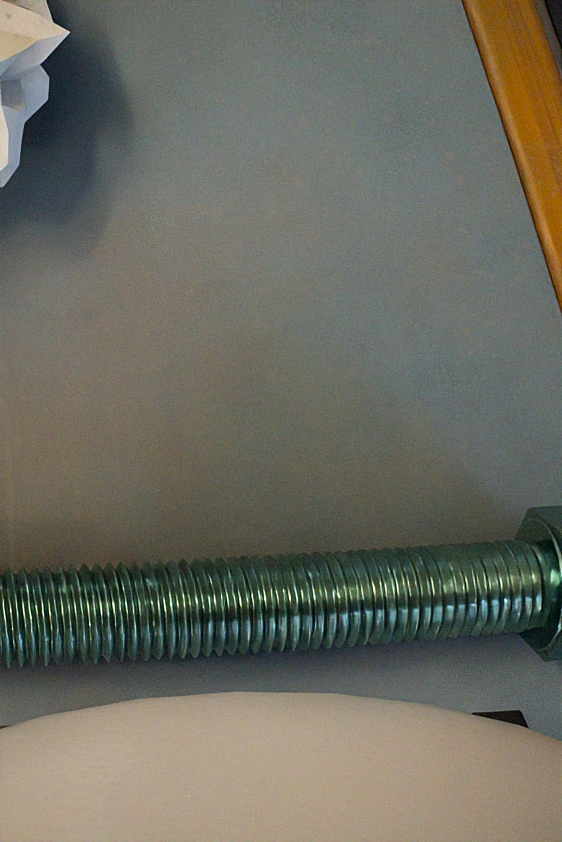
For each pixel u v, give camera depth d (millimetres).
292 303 195
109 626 166
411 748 77
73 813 69
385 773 73
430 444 196
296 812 68
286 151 200
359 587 174
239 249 195
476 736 81
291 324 194
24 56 170
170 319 190
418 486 194
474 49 213
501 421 199
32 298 186
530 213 209
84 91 194
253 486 188
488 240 206
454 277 203
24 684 174
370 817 68
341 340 196
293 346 194
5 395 182
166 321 190
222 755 74
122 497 183
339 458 192
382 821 68
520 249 207
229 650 173
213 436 188
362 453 193
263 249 196
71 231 189
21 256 186
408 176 205
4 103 168
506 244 206
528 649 193
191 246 193
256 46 203
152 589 168
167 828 67
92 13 197
